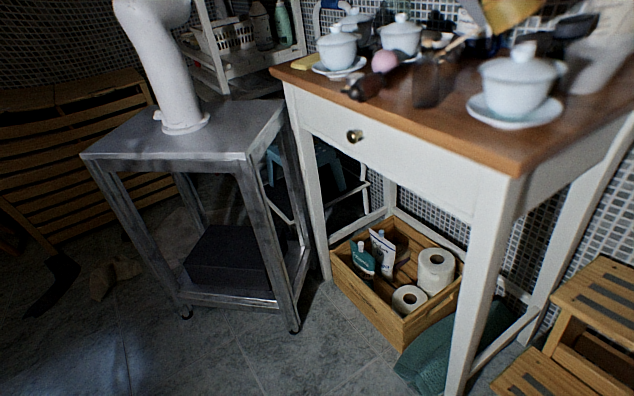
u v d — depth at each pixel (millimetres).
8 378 1187
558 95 526
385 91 630
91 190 1606
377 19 1065
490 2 473
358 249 1155
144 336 1218
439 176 553
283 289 1005
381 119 574
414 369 915
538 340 1028
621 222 733
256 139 788
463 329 666
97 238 1715
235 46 1490
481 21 492
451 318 1049
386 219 1295
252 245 1157
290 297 1064
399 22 698
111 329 1260
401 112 549
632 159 674
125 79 1566
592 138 555
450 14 851
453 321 1041
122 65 1810
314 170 1020
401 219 1419
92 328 1276
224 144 779
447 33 820
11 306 1430
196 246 1190
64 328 1296
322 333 1141
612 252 772
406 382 982
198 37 1489
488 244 517
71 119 1442
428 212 1253
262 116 883
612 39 515
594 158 602
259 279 1091
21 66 1633
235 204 1796
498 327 1014
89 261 1582
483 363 826
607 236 765
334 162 1338
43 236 1581
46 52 1646
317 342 1118
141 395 1050
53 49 1652
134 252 1593
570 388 750
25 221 1520
